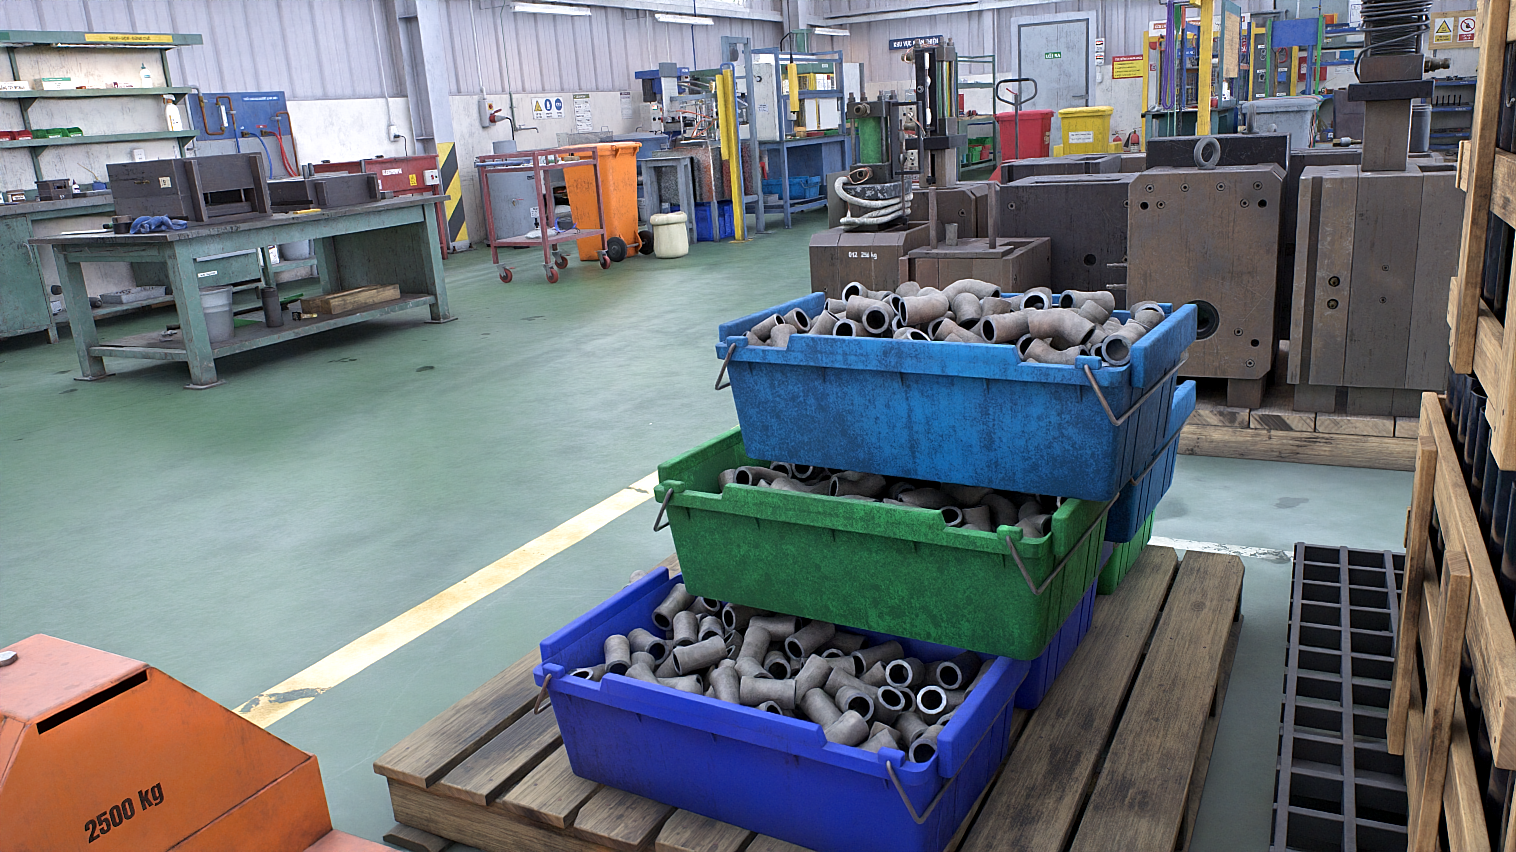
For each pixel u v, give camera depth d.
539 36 11.802
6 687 1.271
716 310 6.183
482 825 1.604
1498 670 0.829
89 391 5.205
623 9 13.114
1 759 1.188
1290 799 1.490
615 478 3.367
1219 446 3.167
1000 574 1.381
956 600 1.430
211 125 8.269
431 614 2.493
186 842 1.376
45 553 3.052
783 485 1.639
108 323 7.389
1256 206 2.972
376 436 4.038
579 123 12.257
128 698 1.295
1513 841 0.822
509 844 1.587
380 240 6.567
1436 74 14.117
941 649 1.596
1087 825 1.398
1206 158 3.268
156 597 2.692
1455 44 13.912
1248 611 2.238
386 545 2.939
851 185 3.693
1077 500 1.394
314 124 9.115
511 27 11.400
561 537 2.910
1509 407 0.935
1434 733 1.043
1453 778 1.002
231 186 5.342
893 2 17.222
